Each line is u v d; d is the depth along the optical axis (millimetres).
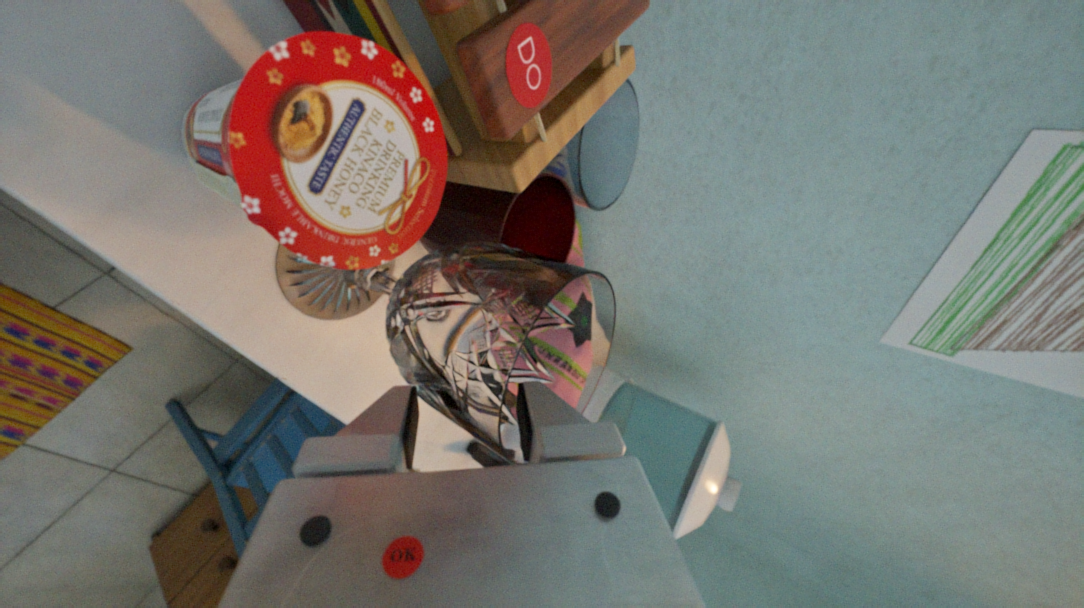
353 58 104
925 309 295
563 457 106
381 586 69
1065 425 293
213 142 116
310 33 93
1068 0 159
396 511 82
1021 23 171
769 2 220
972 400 327
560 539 80
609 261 494
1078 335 244
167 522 1101
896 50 203
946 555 522
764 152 284
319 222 110
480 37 109
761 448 612
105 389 903
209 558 965
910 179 241
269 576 69
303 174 103
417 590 69
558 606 69
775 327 406
